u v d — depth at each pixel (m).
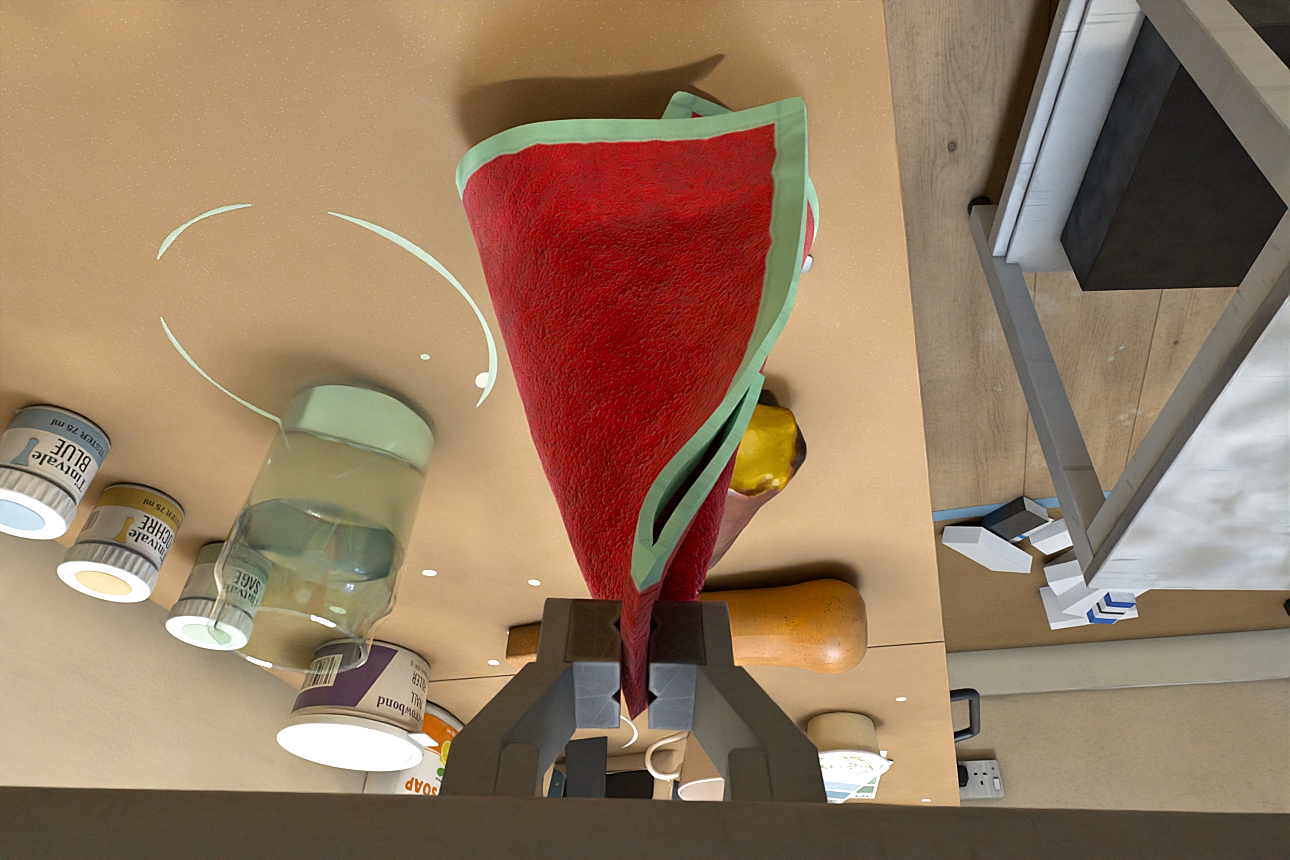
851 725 0.705
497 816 0.107
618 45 0.269
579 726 0.149
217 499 0.500
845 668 0.504
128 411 0.436
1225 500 0.695
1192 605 2.072
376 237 0.336
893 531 0.486
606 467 0.187
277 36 0.272
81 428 0.437
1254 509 0.703
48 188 0.325
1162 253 0.940
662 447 0.181
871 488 0.454
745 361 0.169
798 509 0.474
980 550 1.803
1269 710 2.053
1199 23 0.617
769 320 0.176
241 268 0.353
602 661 0.140
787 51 0.267
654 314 0.203
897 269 0.334
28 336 0.394
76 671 0.578
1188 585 0.807
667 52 0.269
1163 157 0.847
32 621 0.554
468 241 0.335
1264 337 0.551
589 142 0.235
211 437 0.450
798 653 0.505
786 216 0.201
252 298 0.366
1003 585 2.047
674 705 0.146
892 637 0.596
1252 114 0.556
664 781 0.794
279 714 0.755
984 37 1.009
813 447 0.428
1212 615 2.107
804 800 0.117
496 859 0.102
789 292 0.179
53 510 0.413
